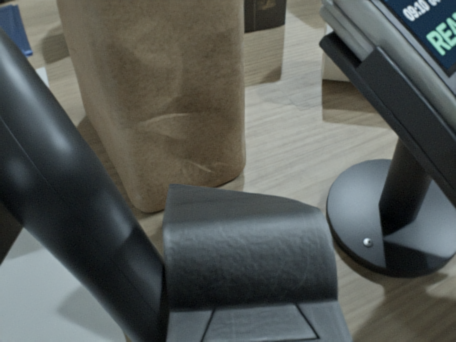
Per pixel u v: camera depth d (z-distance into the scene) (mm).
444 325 224
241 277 50
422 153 182
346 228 264
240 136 281
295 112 352
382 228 263
